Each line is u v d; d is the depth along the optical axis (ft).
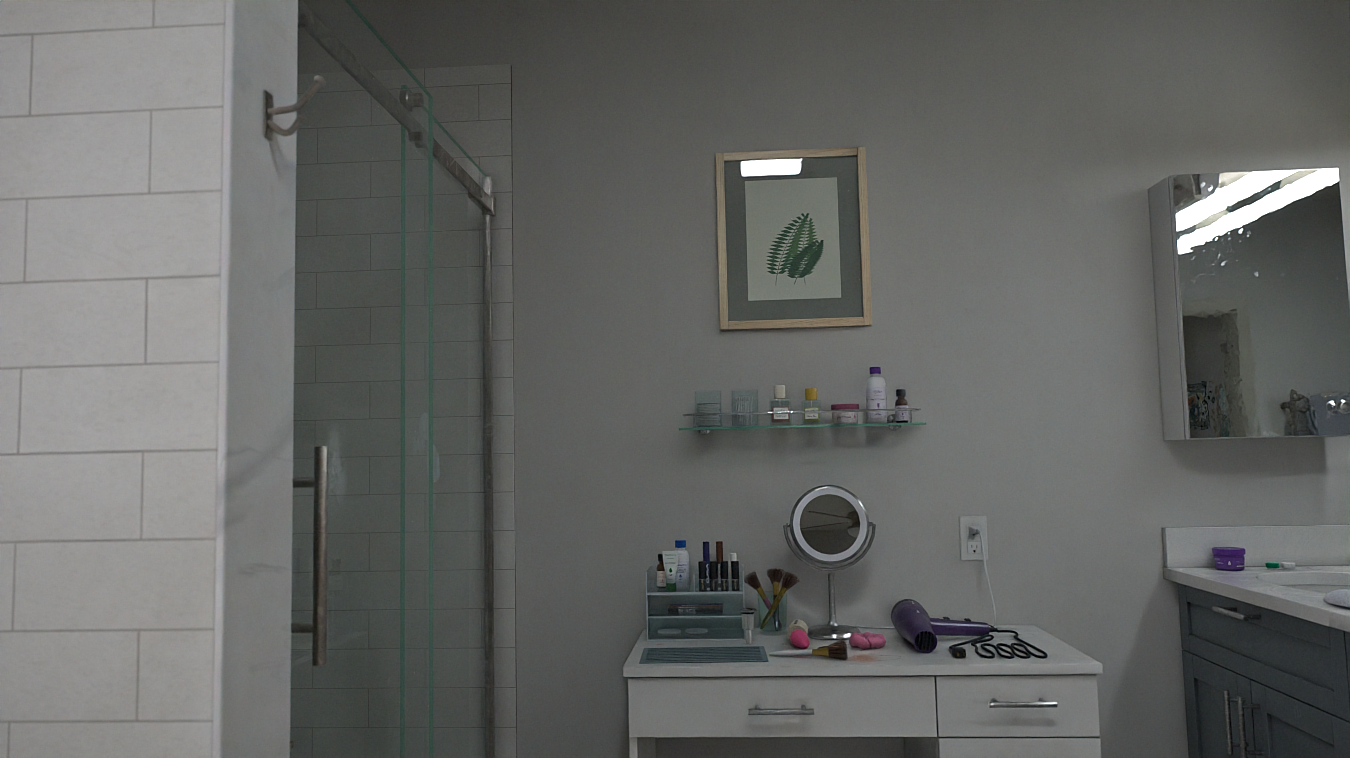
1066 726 6.432
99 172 3.710
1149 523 7.935
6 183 3.733
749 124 8.441
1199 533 7.829
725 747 8.029
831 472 8.149
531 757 8.134
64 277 3.685
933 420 8.125
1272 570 7.520
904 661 6.615
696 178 8.435
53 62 3.760
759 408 8.235
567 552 8.251
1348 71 8.116
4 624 3.592
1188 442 7.965
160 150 3.700
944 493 8.070
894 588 8.036
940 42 8.380
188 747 3.506
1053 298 8.136
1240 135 8.136
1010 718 6.461
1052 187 8.212
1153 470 7.967
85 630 3.568
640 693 6.645
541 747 8.135
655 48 8.556
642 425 8.294
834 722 6.539
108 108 3.728
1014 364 8.115
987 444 8.078
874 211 8.302
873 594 8.044
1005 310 8.156
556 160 8.537
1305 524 7.849
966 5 8.390
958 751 6.468
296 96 4.233
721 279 8.275
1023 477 8.035
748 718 6.581
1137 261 8.112
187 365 3.623
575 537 8.257
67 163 3.722
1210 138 8.152
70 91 3.745
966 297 8.188
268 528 3.878
